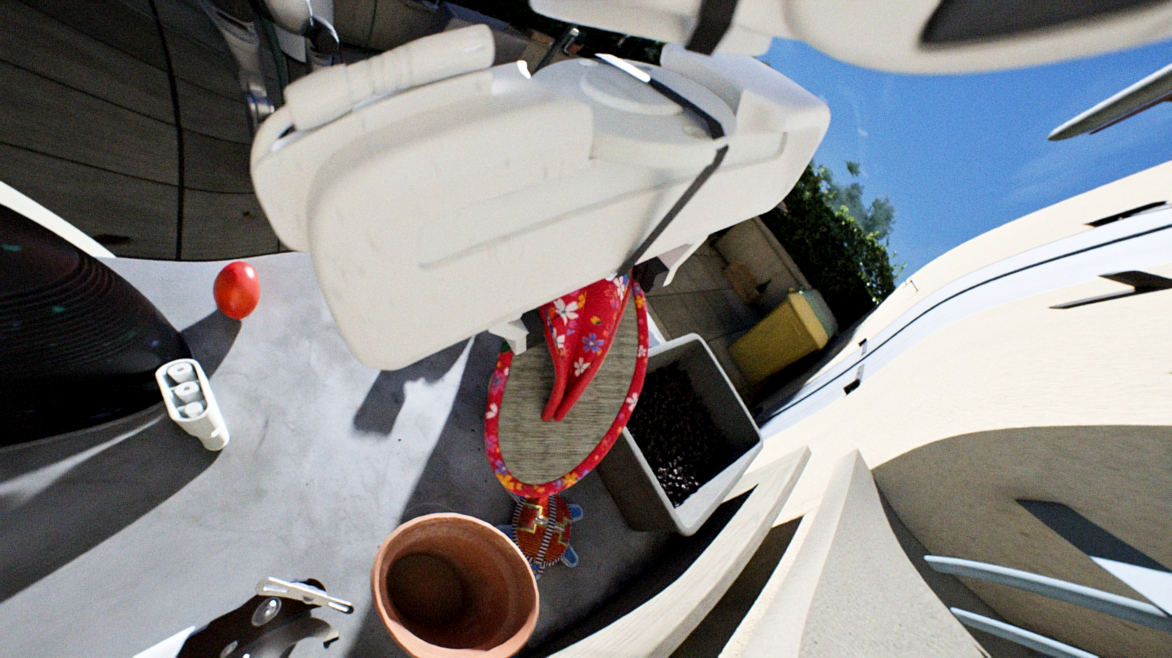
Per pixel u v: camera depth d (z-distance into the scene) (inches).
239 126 51.81
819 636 7.05
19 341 5.66
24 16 44.66
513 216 3.72
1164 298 18.09
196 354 9.21
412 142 2.50
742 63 4.29
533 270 4.45
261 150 2.06
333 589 8.31
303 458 10.33
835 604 8.09
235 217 43.04
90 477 7.13
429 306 3.96
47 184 34.18
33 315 5.56
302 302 13.27
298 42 69.93
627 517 15.95
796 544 14.62
